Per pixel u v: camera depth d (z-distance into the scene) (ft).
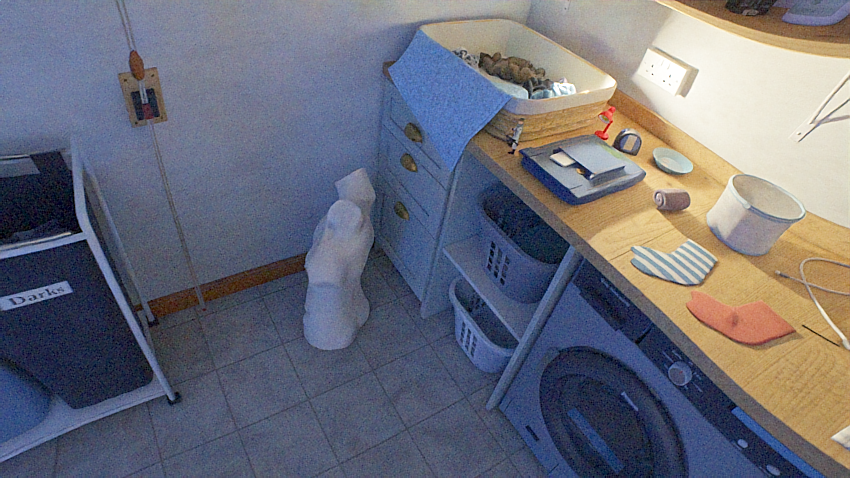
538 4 5.461
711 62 3.935
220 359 5.371
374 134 5.636
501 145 4.056
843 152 3.401
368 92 5.187
